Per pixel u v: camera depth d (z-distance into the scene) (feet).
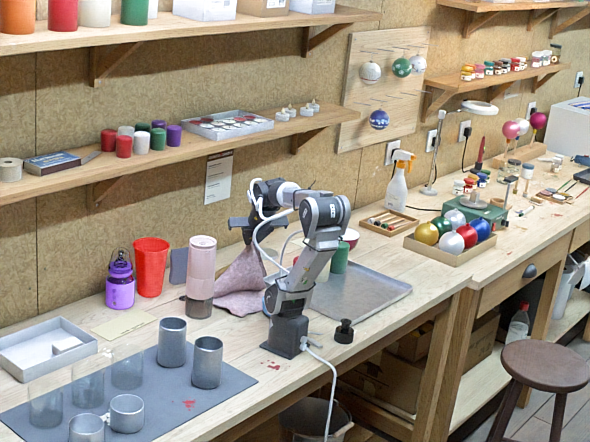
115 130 6.527
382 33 8.983
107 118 6.422
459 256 8.479
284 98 8.083
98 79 6.136
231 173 7.802
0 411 5.272
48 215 6.268
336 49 8.494
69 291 6.683
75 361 5.915
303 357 6.324
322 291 7.372
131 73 6.465
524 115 13.004
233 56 7.321
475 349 10.458
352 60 8.700
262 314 6.893
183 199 7.412
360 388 9.877
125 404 5.352
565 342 13.249
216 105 7.355
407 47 9.483
